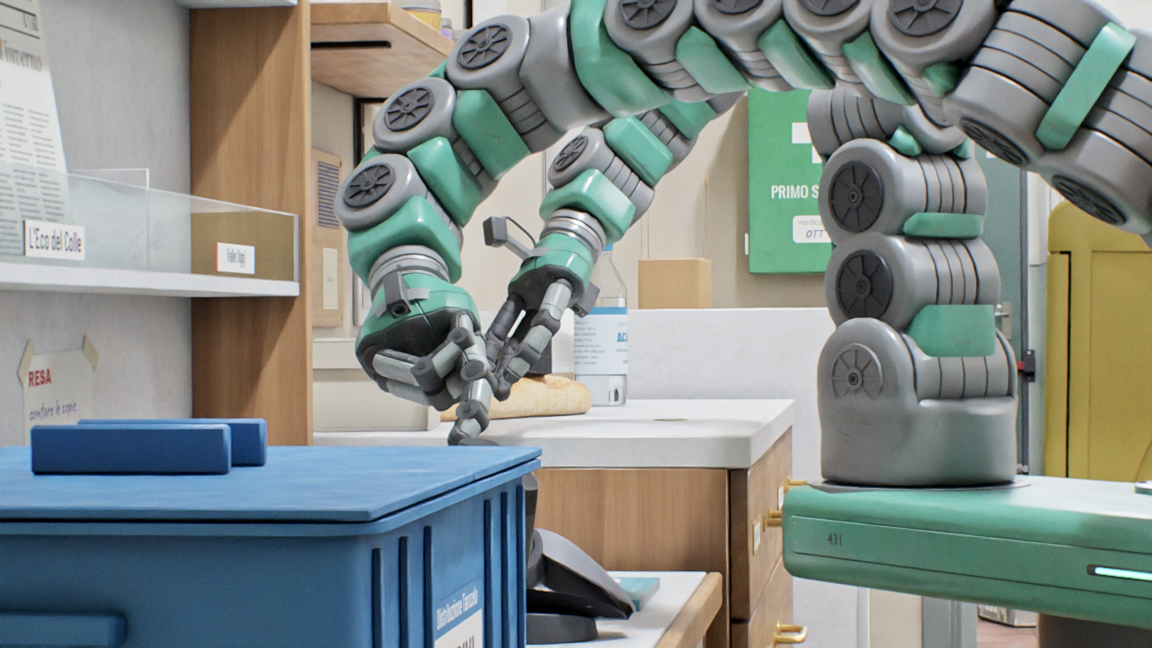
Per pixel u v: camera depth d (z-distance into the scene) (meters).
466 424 1.603
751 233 4.721
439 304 1.672
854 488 1.906
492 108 1.788
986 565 1.753
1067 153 1.560
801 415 3.135
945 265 1.934
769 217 4.716
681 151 2.262
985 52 1.595
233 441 1.081
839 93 1.979
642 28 1.730
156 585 0.853
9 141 1.549
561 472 2.132
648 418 2.496
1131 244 5.823
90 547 0.856
